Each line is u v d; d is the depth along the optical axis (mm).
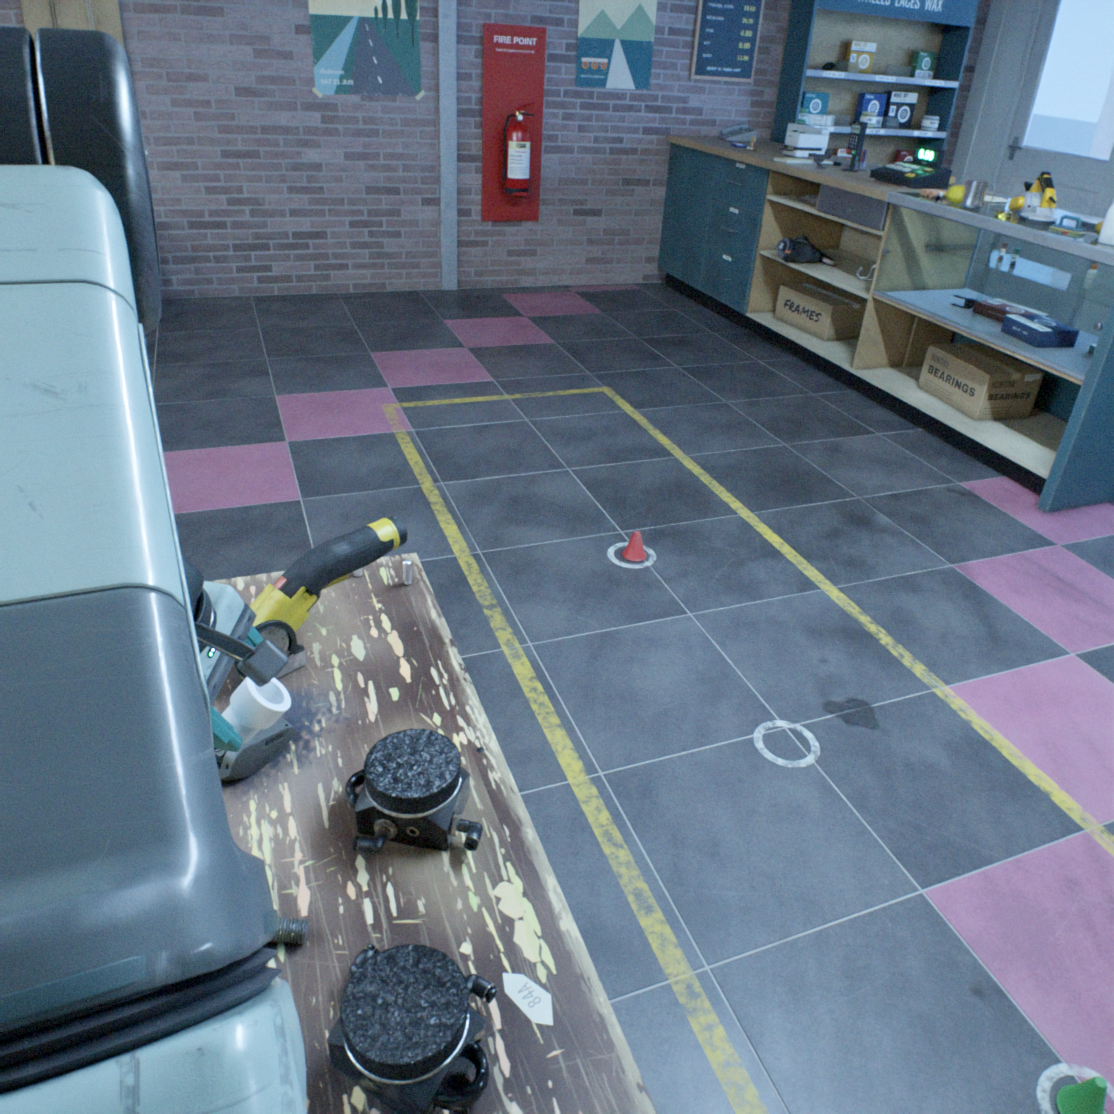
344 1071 609
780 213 4773
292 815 811
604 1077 621
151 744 176
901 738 2107
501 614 2457
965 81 6109
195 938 160
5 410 204
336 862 768
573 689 2193
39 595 185
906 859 1786
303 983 669
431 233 5288
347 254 5170
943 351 3866
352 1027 575
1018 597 2707
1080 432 3079
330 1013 649
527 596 2544
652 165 5585
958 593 2706
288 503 2942
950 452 3694
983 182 3439
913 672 2340
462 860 778
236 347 4284
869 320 4101
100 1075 142
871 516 3128
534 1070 622
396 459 3293
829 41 5581
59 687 176
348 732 910
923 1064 1413
